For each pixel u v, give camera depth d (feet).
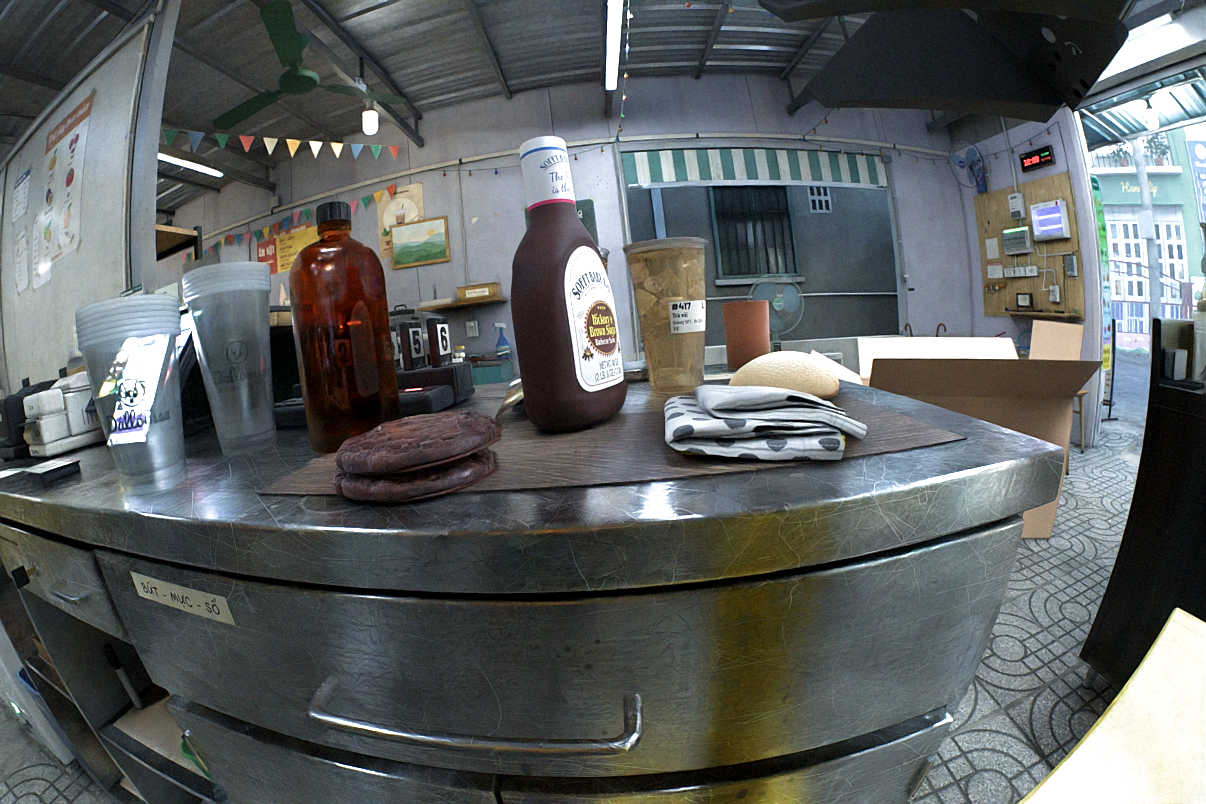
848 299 12.934
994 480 0.523
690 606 0.628
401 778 0.792
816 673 0.629
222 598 0.743
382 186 11.106
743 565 0.594
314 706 0.651
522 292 1.061
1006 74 0.248
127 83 2.696
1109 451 4.983
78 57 3.680
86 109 2.787
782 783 0.687
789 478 0.662
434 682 0.708
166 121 6.877
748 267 13.177
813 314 13.185
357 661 0.722
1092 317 5.228
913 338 6.702
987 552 0.556
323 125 9.986
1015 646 2.484
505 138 10.566
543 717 0.697
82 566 0.873
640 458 0.857
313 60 6.992
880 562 0.584
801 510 0.571
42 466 1.060
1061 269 5.962
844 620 0.606
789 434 0.762
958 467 0.554
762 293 9.492
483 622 0.670
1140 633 1.095
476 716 0.714
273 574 0.693
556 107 10.281
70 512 0.783
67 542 0.902
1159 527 1.137
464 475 0.786
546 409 1.085
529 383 1.097
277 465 1.078
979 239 8.808
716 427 0.763
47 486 0.949
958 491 0.535
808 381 1.138
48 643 1.207
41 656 1.484
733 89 9.649
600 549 0.612
